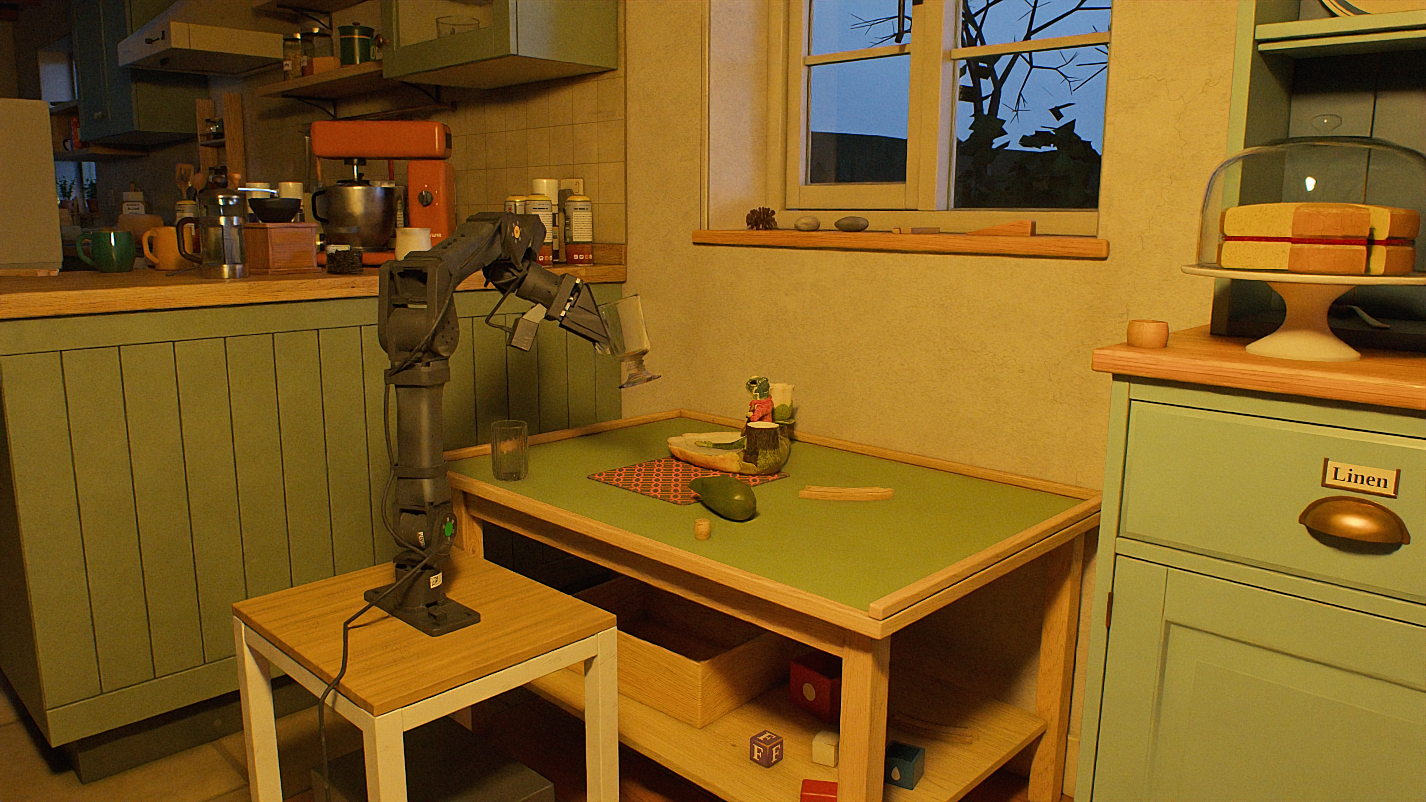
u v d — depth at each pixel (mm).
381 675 1143
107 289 1629
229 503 1845
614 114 2397
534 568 2386
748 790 1500
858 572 1327
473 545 1899
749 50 2267
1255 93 1269
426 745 1464
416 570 1273
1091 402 1666
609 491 1710
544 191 2473
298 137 3633
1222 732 1132
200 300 1738
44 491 1619
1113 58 1567
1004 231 1799
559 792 1781
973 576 1319
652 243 2378
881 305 1941
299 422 1923
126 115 4098
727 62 2221
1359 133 1332
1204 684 1141
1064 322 1682
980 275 1782
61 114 5156
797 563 1360
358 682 1125
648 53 2307
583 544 1631
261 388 1861
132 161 5057
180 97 4125
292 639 1237
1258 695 1099
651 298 2406
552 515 1605
